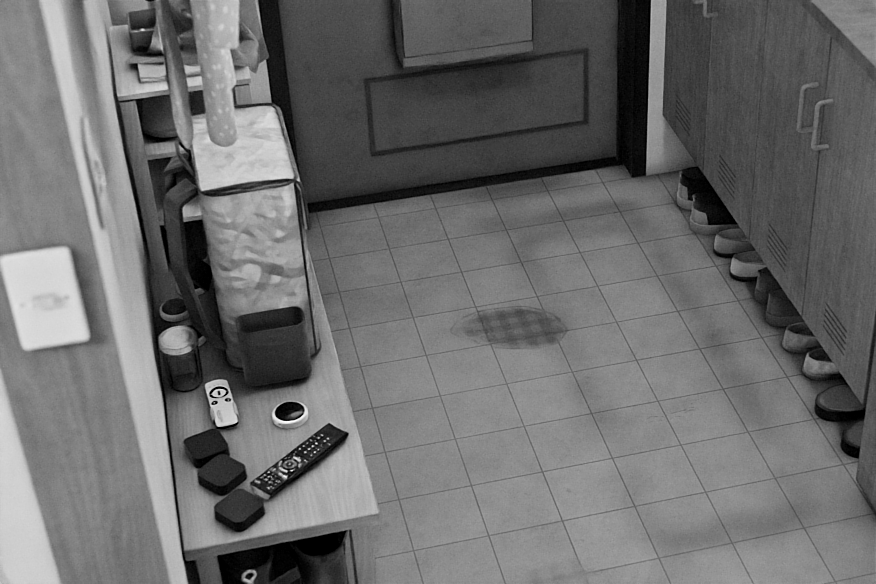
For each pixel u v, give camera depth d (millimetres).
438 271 4053
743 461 3440
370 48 4093
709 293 3954
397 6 3956
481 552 3227
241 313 2944
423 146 4302
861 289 3118
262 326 2972
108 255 2057
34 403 1843
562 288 3983
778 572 3167
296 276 2930
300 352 2953
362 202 4323
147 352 2670
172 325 3160
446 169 4368
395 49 4114
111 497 1954
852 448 3430
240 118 3002
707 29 3745
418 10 3958
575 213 4267
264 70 3927
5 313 1763
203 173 2845
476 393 3647
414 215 4273
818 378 3661
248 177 2824
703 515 3305
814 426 3531
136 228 3109
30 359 1806
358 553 2782
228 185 2796
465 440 3512
